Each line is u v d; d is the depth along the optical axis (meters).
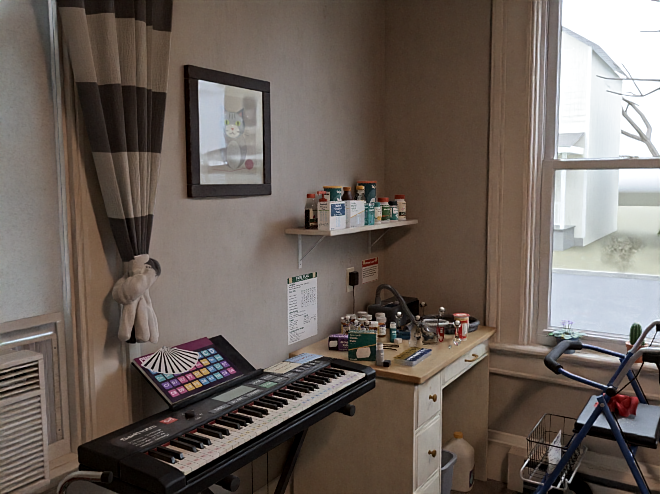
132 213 1.668
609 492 2.618
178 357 1.866
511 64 2.741
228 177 2.136
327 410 1.847
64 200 1.643
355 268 2.952
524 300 2.807
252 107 2.224
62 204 1.649
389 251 3.177
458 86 2.899
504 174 2.802
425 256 3.070
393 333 2.598
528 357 2.816
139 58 1.689
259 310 2.346
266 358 2.398
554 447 2.394
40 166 1.592
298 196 2.524
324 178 2.682
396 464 2.237
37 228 1.594
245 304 2.274
